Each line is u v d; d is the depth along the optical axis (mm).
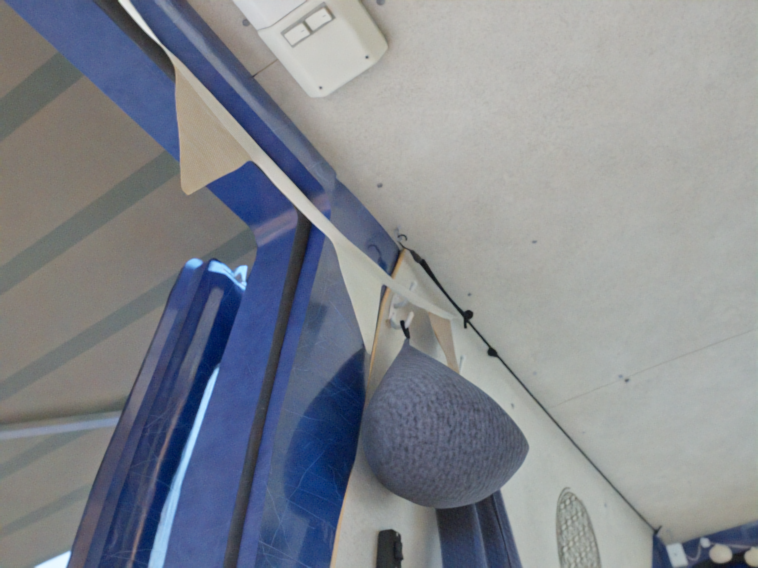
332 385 845
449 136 952
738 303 1278
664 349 1373
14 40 1063
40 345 1558
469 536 894
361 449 870
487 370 1289
